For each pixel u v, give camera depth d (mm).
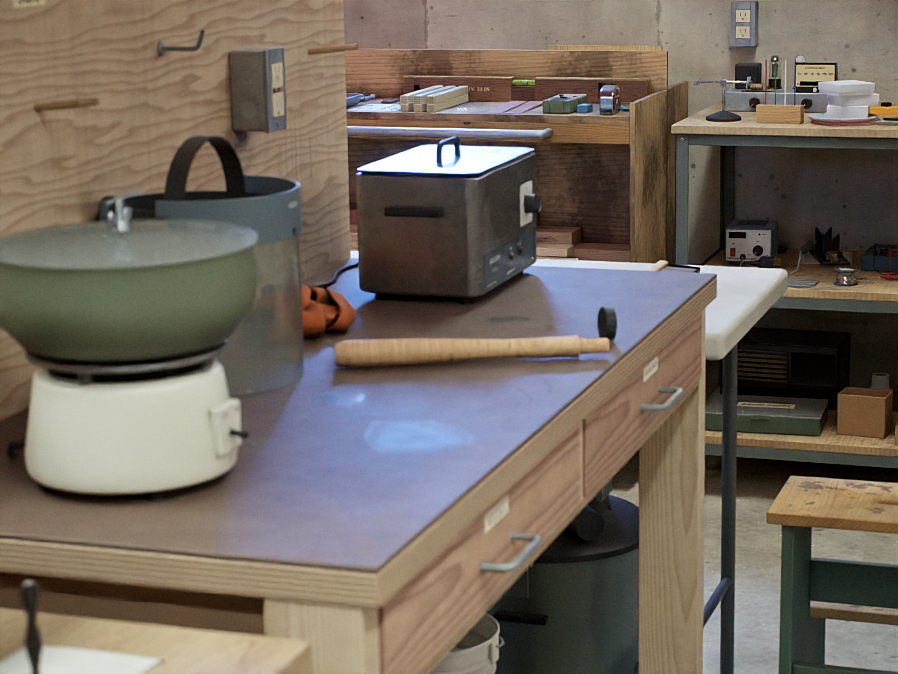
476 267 2728
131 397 1863
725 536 3565
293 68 2882
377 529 1795
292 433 2118
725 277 3447
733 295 3296
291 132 2887
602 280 2908
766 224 4918
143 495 1910
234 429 1921
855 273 4757
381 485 1927
